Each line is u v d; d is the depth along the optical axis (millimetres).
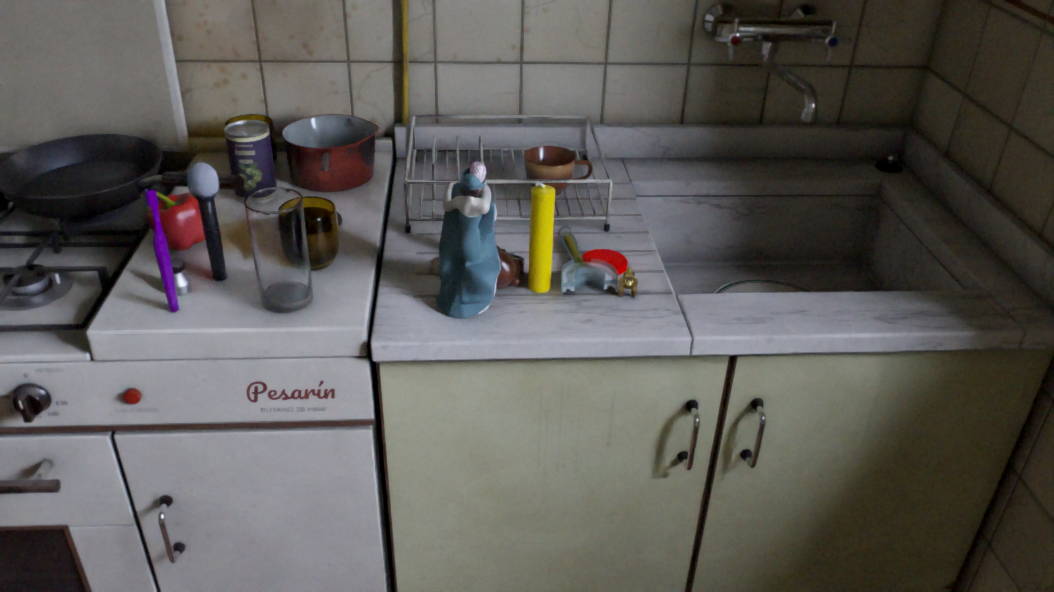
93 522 1253
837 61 1580
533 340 1127
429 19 1487
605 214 1380
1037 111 1287
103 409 1151
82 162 1493
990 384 1257
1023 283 1287
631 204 1466
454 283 1158
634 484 1312
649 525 1362
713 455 1304
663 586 1443
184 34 1470
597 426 1244
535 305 1195
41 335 1135
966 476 1357
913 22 1551
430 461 1257
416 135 1574
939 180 1520
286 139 1447
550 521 1341
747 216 1600
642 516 1350
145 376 1127
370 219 1359
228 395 1153
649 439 1265
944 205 1502
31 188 1405
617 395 1216
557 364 1180
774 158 1650
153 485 1223
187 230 1233
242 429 1191
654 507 1341
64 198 1293
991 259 1346
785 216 1606
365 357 1139
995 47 1387
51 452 1178
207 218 1140
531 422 1231
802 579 1461
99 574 1311
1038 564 1298
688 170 1590
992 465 1348
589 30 1517
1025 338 1184
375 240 1304
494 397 1202
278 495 1250
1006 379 1255
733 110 1616
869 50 1573
